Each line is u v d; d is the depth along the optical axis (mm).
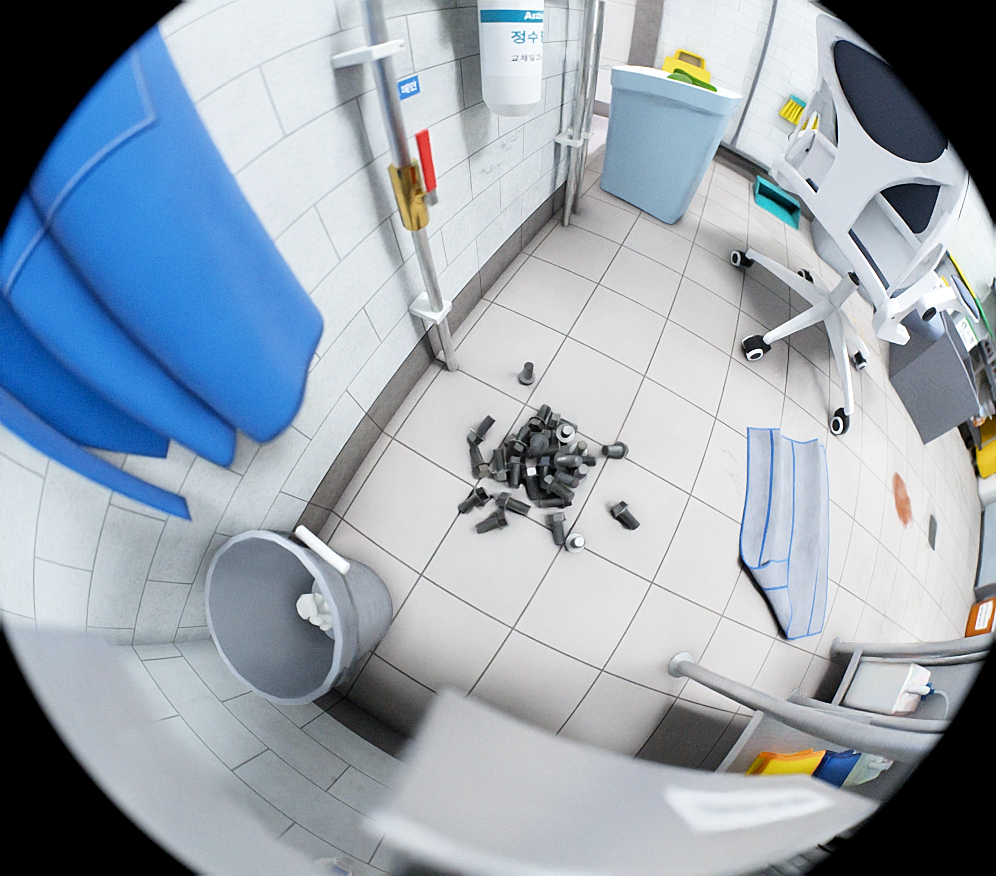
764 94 681
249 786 175
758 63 526
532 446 650
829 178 348
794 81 487
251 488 437
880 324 363
